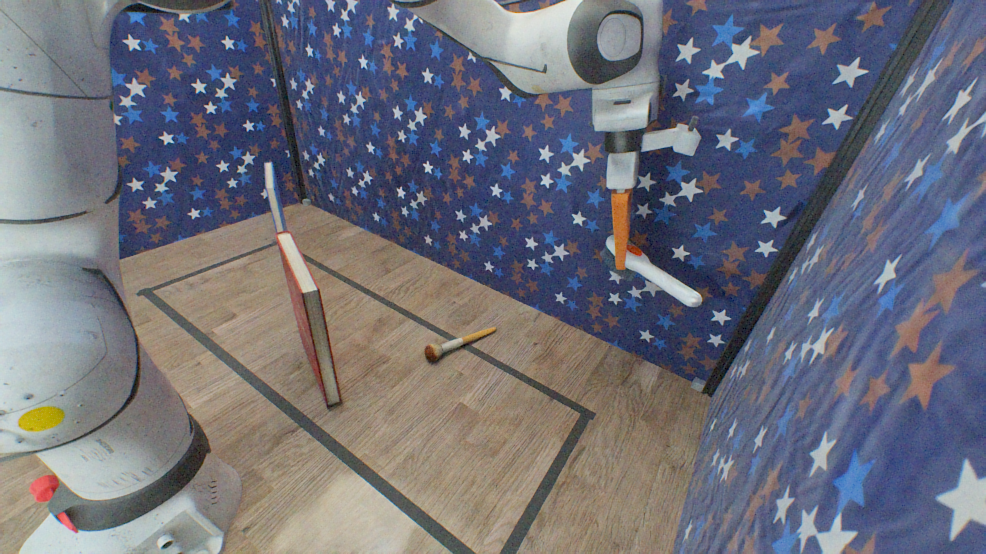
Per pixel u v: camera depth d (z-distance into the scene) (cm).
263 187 119.3
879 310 27.3
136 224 96.7
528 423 68.9
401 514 54.9
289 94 112.6
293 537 51.4
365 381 73.2
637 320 81.5
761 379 48.5
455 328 87.4
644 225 72.3
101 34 27.0
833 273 39.9
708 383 76.6
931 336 20.6
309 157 120.2
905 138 37.0
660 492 60.9
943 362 18.9
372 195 111.4
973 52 30.8
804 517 24.9
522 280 94.1
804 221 57.1
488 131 81.9
